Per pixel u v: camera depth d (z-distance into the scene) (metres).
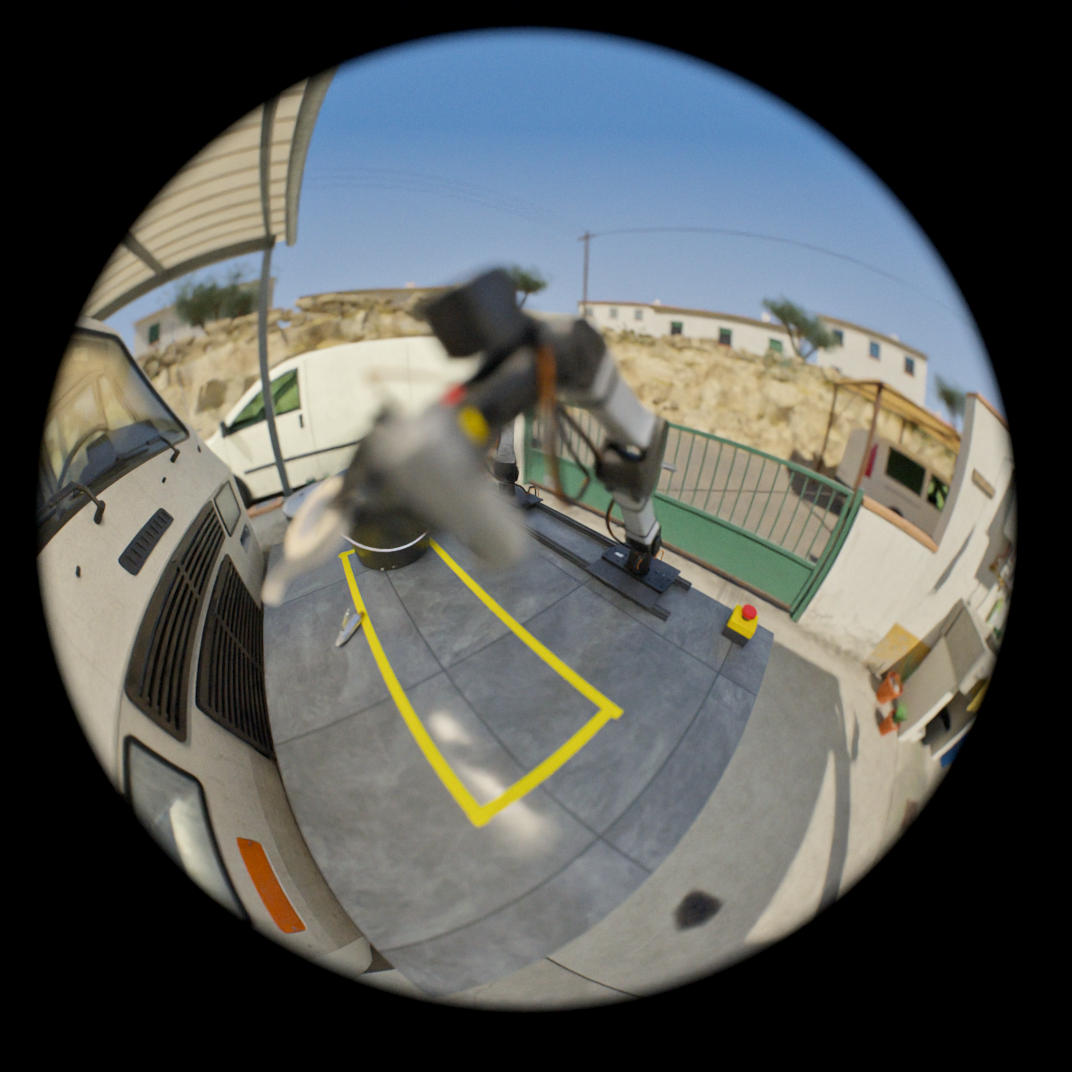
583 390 0.238
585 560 0.740
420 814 0.225
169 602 0.230
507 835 0.213
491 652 0.504
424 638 0.521
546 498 2.903
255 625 0.640
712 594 1.642
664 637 0.528
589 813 0.240
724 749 0.288
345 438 2.665
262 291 0.994
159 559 0.240
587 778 0.291
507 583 0.683
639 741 0.337
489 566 0.152
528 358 0.182
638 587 0.636
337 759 0.268
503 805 0.255
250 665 0.475
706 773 0.260
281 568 0.190
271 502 1.810
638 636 0.537
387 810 0.219
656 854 0.161
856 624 0.869
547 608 0.613
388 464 0.098
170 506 0.341
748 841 0.318
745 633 0.463
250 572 0.794
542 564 0.754
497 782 0.287
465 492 0.112
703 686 0.410
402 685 0.420
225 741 0.212
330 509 0.193
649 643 0.518
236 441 1.880
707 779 0.250
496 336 0.153
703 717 0.354
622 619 0.581
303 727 0.295
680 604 0.612
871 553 0.778
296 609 0.529
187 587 0.322
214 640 0.352
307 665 0.409
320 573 0.658
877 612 0.729
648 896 0.257
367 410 2.678
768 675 1.018
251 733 0.302
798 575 1.271
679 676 0.439
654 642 0.519
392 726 0.346
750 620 0.478
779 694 0.895
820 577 1.119
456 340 0.148
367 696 0.386
